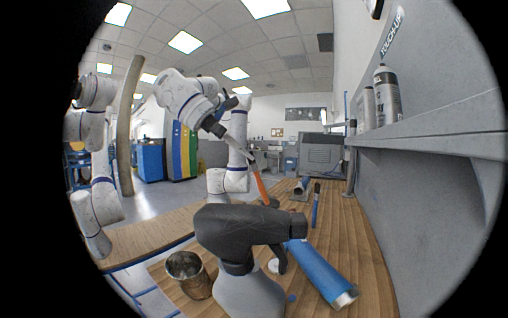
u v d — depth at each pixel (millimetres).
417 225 150
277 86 4301
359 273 199
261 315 69
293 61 2722
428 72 126
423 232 123
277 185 950
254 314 68
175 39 1364
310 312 114
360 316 73
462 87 52
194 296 99
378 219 352
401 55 202
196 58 2212
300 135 1539
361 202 596
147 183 2289
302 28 1626
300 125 4902
